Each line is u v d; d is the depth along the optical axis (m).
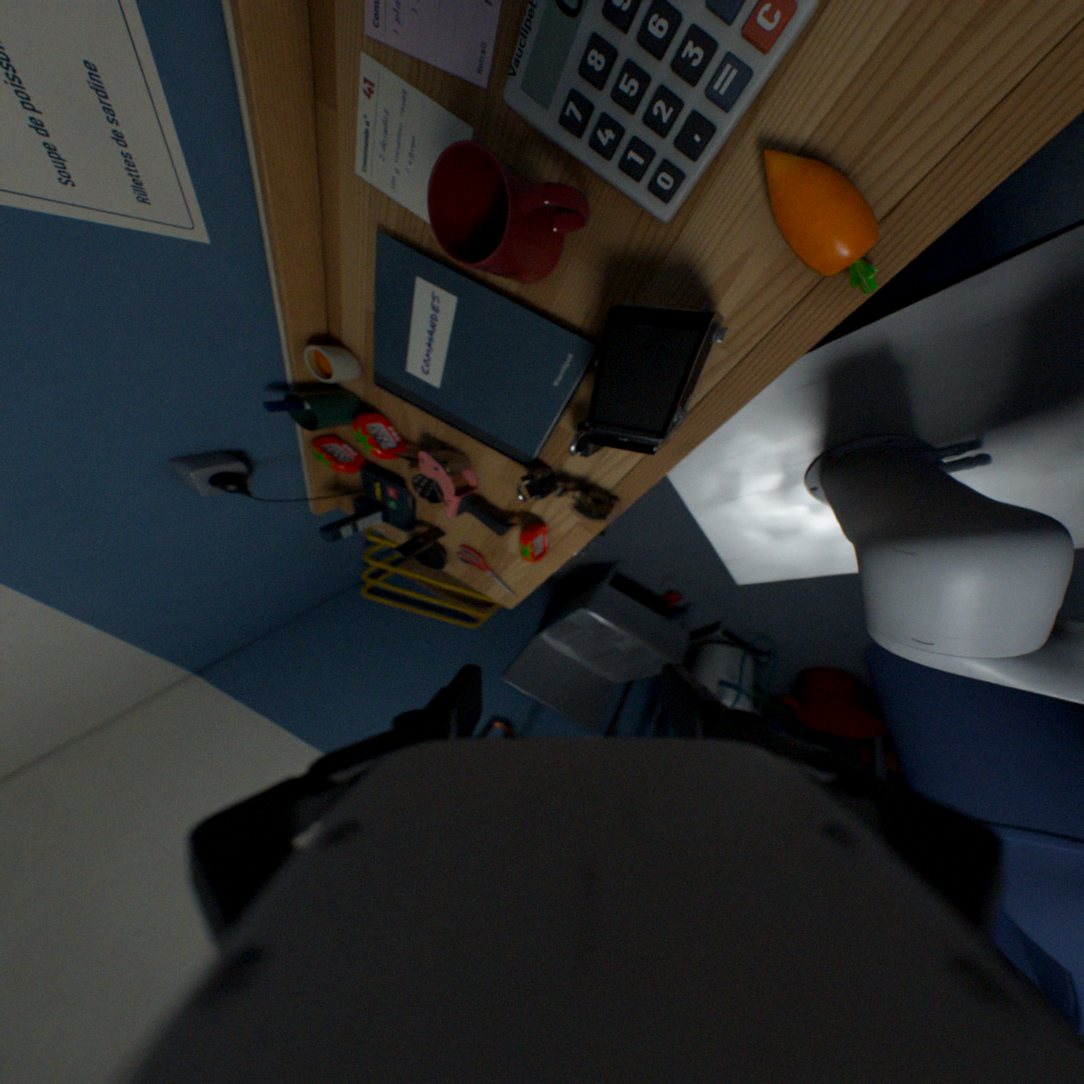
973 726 0.916
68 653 0.629
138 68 0.259
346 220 0.388
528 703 1.355
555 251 0.317
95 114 0.260
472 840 0.052
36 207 0.272
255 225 0.372
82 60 0.242
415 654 1.314
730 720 0.100
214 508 0.618
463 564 0.808
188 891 0.753
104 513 0.487
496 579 0.778
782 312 0.291
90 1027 0.615
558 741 0.082
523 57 0.237
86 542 0.500
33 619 0.531
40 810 0.751
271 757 0.955
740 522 0.544
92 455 0.424
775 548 0.549
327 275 0.444
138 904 0.719
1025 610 0.202
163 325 0.380
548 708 1.373
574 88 0.245
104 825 0.770
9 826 0.723
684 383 0.273
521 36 0.231
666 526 1.368
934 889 0.056
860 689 1.418
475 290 0.362
